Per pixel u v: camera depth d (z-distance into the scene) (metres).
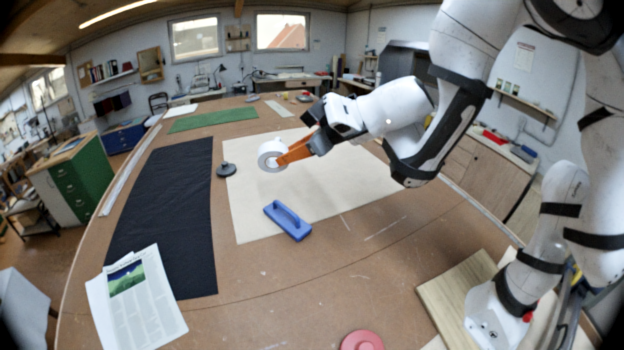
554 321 0.141
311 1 3.007
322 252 0.491
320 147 0.387
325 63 3.885
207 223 0.547
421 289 0.372
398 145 0.353
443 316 0.304
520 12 0.097
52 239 0.957
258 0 2.682
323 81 4.107
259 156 0.464
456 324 0.279
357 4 3.001
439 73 0.220
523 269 0.192
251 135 1.084
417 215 0.599
